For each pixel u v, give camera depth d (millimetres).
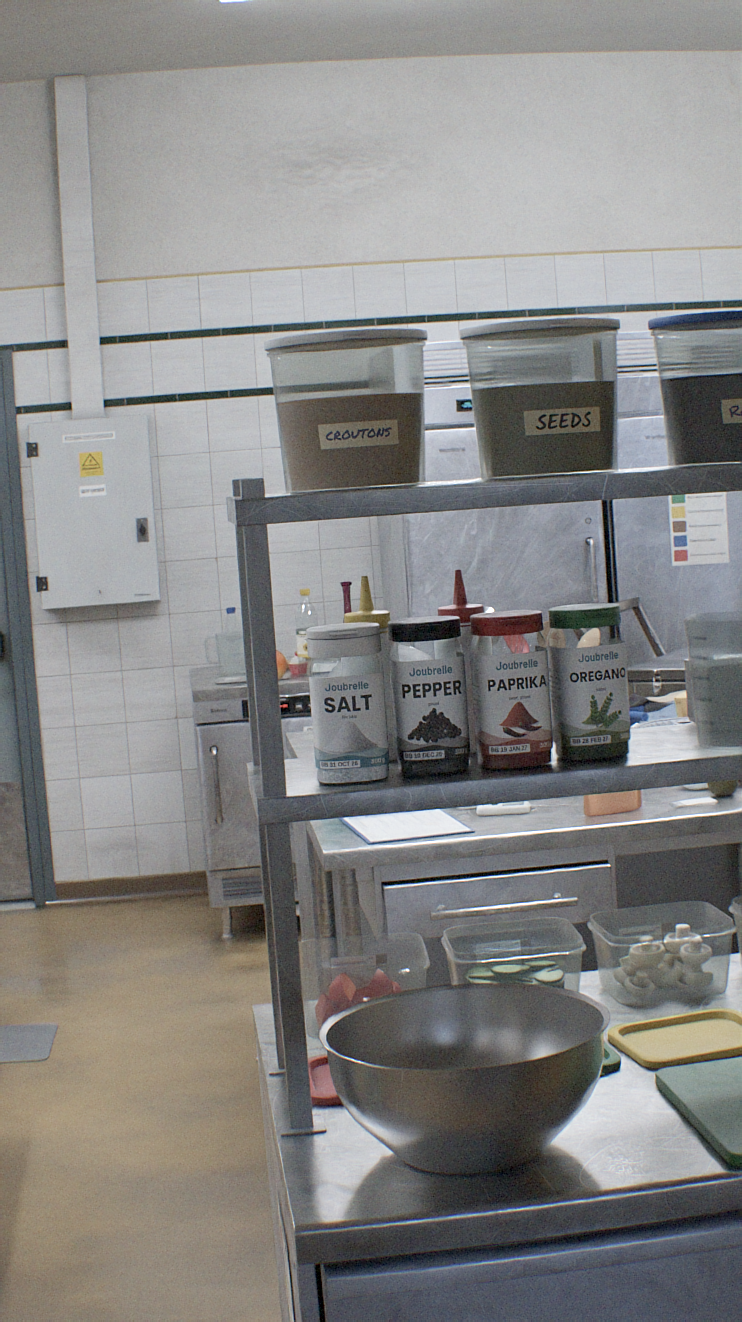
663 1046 2231
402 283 7352
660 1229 1798
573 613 2077
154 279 7237
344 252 7325
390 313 7355
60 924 7023
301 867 4969
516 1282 1799
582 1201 1791
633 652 6657
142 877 7383
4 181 7147
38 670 7285
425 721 2059
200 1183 4294
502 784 2028
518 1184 1833
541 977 2422
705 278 7495
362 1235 1766
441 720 2061
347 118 7290
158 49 6804
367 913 4052
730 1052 2172
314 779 2099
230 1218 4068
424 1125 1811
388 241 7342
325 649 2039
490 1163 1854
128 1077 5130
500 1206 1784
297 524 7367
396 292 7352
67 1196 4239
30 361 7201
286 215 7288
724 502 6659
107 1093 4997
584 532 6607
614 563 6655
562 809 4084
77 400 7179
